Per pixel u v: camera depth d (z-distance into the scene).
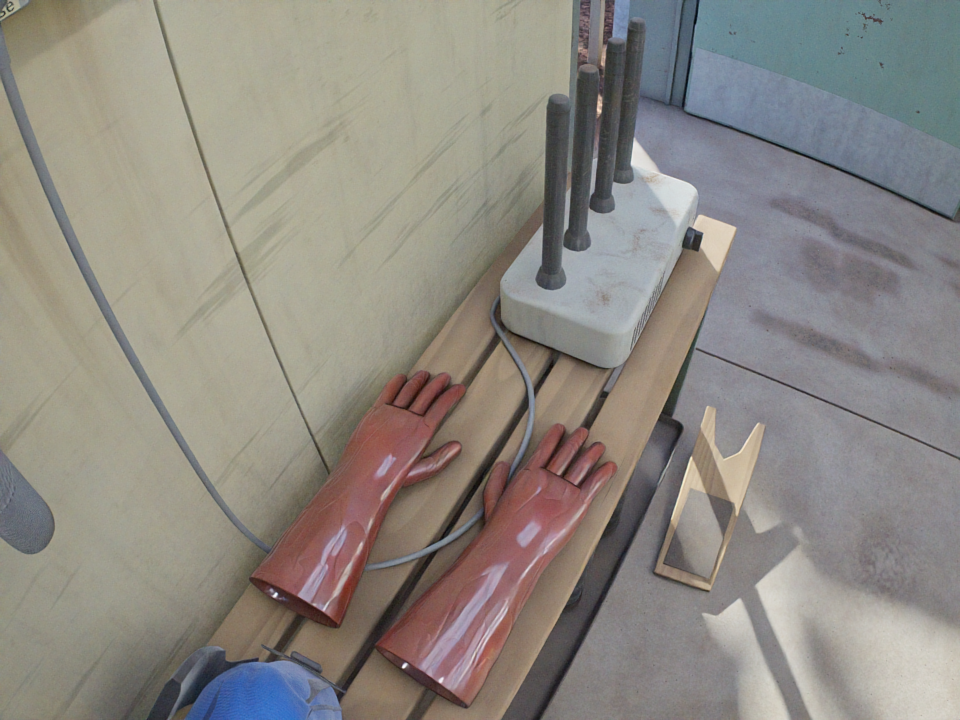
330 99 0.591
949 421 1.296
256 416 0.676
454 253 0.968
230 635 0.643
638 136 1.984
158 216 0.462
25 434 0.404
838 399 1.351
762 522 1.182
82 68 0.344
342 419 0.849
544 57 0.981
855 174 1.857
